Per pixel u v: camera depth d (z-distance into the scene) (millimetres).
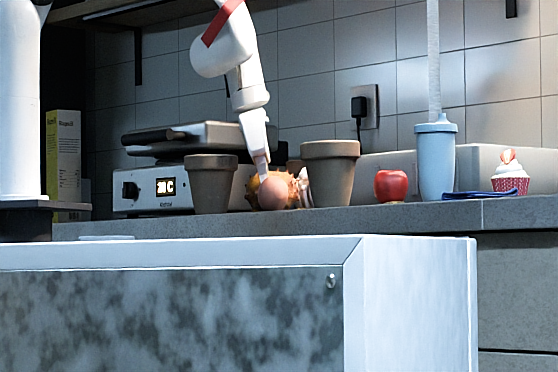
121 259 1122
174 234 2511
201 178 2525
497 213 1946
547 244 1903
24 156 2308
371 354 1053
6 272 1164
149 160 3549
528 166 2361
